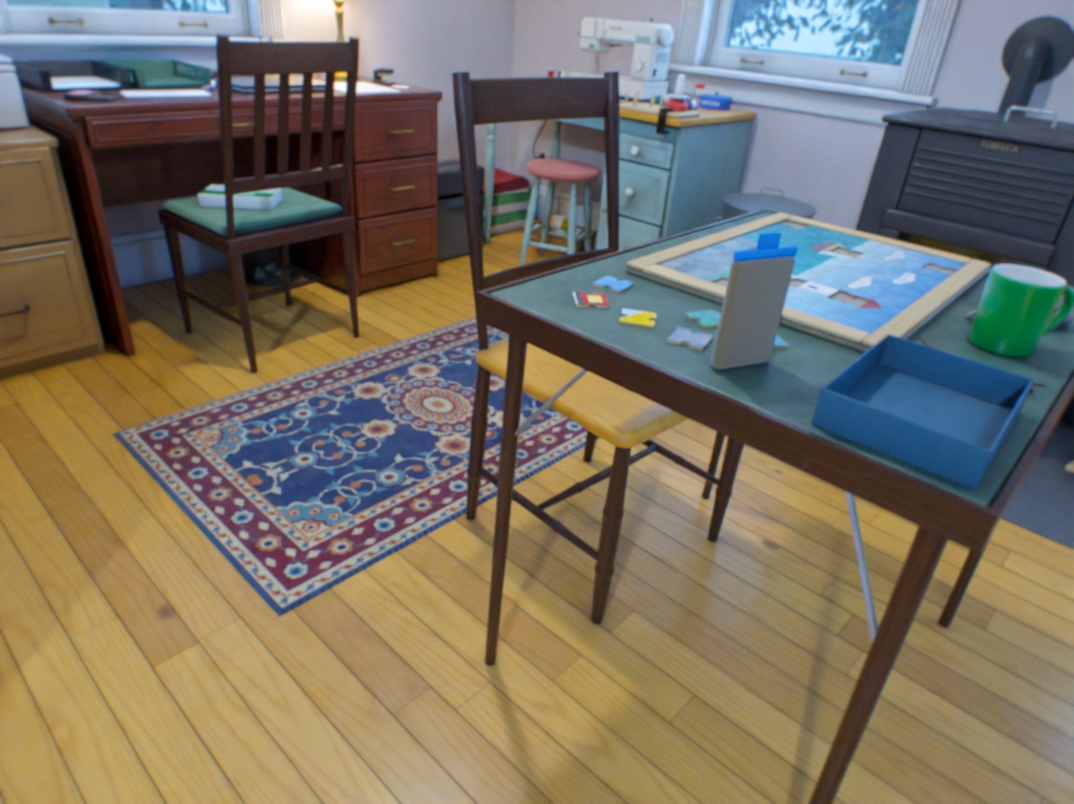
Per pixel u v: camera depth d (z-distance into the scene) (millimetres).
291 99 2291
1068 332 965
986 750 1202
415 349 2412
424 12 3245
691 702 1251
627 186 2789
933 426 701
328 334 2484
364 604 1401
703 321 898
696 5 2935
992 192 1872
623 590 1483
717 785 1118
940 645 1405
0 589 1369
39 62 2256
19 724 1126
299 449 1845
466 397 2145
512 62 3733
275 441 1870
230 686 1216
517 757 1137
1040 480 1951
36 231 1975
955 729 1236
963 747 1205
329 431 1930
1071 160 1736
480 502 1705
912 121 1939
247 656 1273
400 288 2918
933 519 617
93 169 1973
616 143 1524
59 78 2283
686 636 1384
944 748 1201
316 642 1311
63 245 2039
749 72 2934
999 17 2276
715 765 1147
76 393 2026
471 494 1606
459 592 1447
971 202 1912
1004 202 1857
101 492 1647
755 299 755
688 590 1495
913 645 1400
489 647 1269
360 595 1421
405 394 2136
